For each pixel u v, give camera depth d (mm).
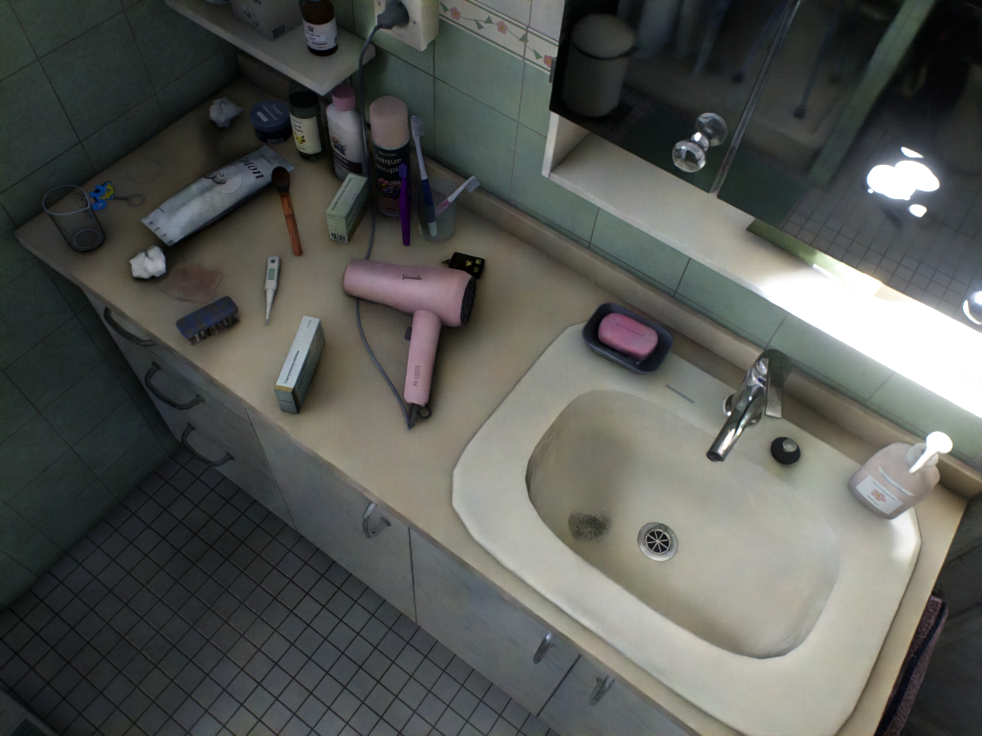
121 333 1230
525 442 1069
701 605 1105
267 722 1643
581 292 1229
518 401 1102
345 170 1285
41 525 1671
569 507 1165
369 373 1127
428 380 1095
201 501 1884
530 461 1071
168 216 1202
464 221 1291
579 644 947
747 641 1066
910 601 1002
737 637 1074
